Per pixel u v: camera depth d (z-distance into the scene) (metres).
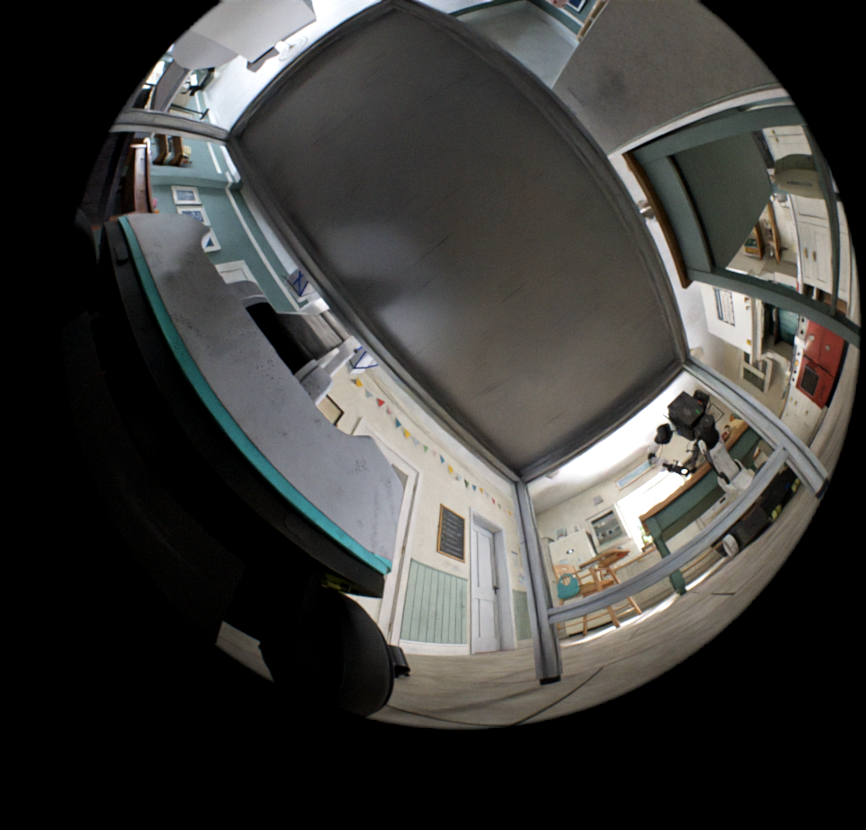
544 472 0.660
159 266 0.094
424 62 0.364
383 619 0.836
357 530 0.162
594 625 1.119
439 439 3.375
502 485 3.735
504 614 1.577
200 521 0.093
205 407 0.099
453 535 2.153
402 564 1.416
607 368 0.590
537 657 0.140
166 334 0.086
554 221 0.487
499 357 0.583
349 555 0.139
